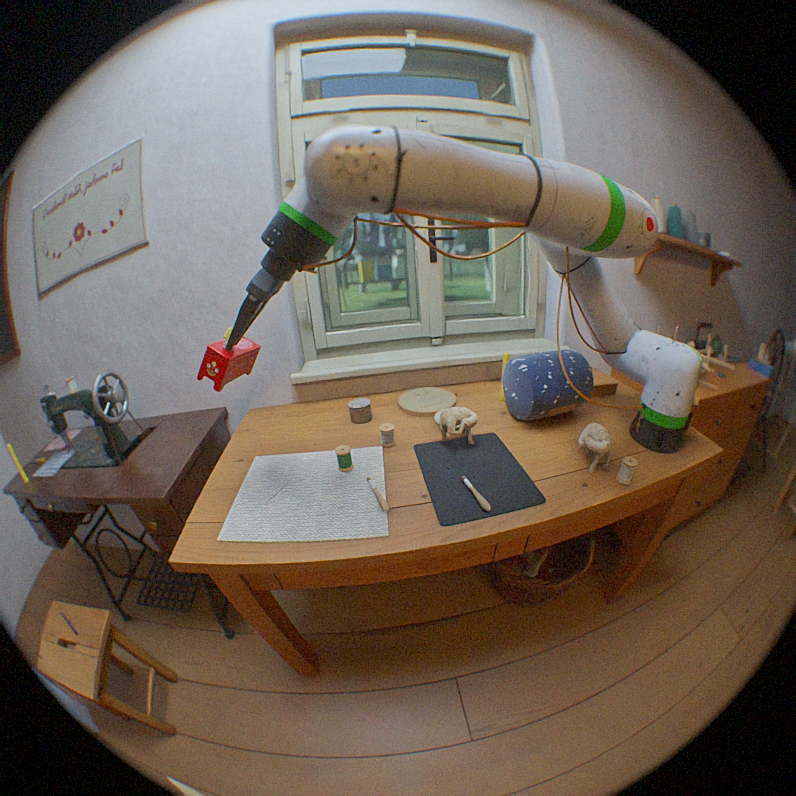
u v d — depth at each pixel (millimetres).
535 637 840
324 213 372
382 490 591
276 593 1089
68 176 501
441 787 406
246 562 440
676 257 921
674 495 630
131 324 795
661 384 551
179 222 700
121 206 625
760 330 1173
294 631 705
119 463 695
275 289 431
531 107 739
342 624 970
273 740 541
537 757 441
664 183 778
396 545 471
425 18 503
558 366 702
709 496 1001
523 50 617
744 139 559
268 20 426
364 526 509
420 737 577
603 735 430
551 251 551
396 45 608
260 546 473
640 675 574
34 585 755
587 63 556
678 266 939
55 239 585
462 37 595
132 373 862
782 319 1181
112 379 855
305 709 662
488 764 459
